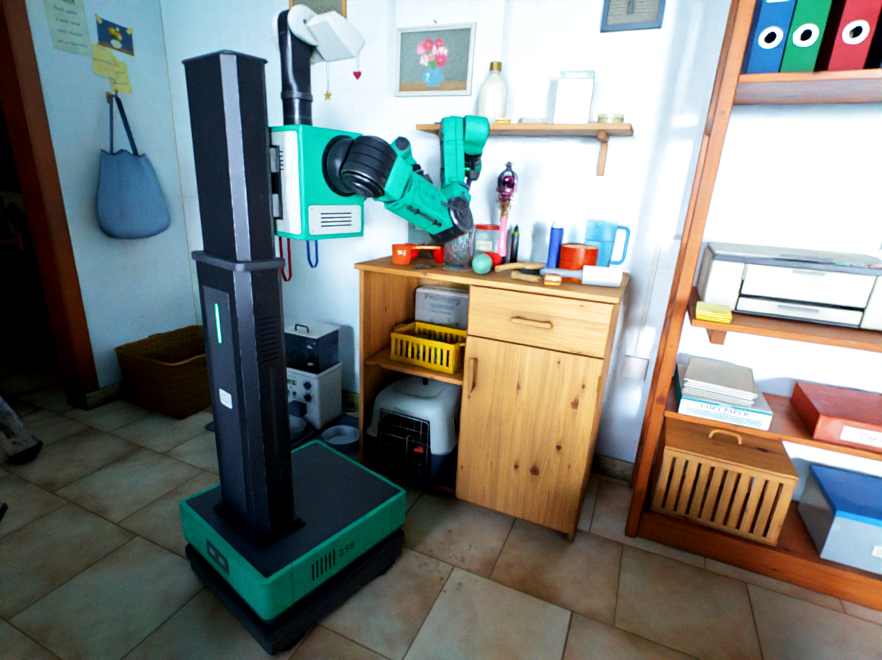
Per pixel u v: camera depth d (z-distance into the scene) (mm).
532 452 1426
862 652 1159
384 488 1291
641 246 1570
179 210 2382
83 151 1946
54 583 1244
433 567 1355
